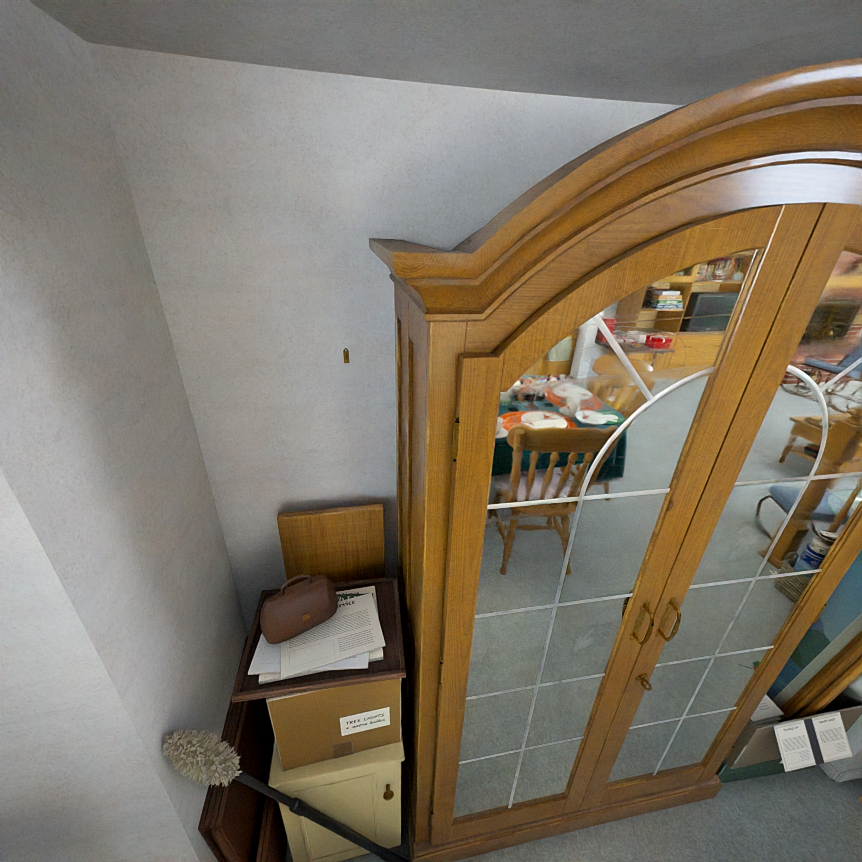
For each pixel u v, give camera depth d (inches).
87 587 24.59
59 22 25.80
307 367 40.94
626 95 34.38
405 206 36.16
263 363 39.96
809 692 55.03
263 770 50.30
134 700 28.87
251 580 51.83
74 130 26.24
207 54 29.08
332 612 40.90
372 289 38.75
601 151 17.83
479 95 33.64
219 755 33.90
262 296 37.26
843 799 59.09
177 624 35.62
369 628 40.33
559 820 52.63
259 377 40.50
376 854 46.86
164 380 35.62
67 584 23.01
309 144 32.96
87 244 26.54
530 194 19.21
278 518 44.45
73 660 25.12
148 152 31.43
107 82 29.42
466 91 33.36
